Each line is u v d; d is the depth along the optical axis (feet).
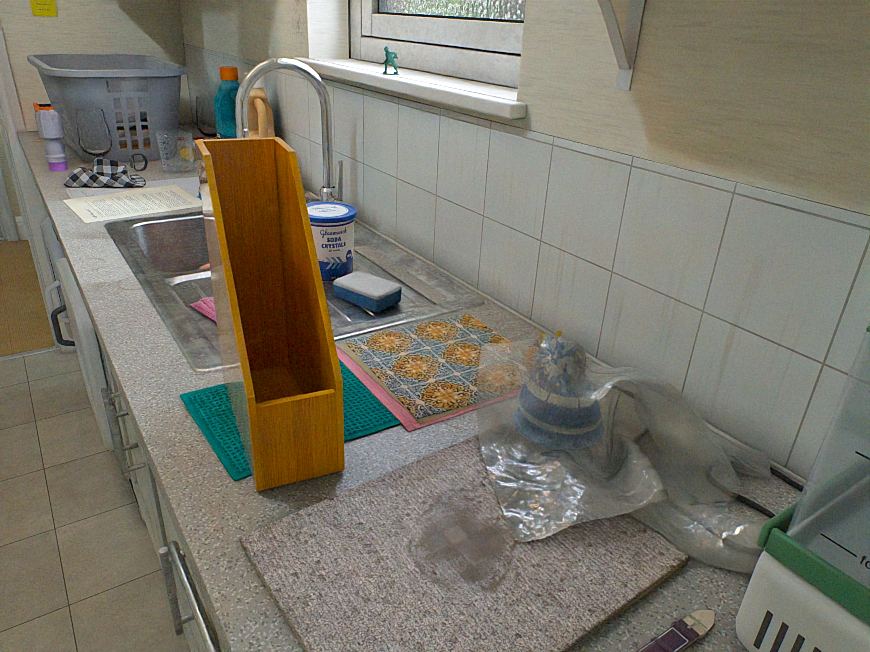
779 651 1.556
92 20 7.499
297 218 2.268
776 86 2.186
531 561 1.916
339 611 1.727
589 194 2.966
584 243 3.060
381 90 4.359
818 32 2.042
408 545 1.949
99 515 6.091
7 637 4.901
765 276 2.341
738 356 2.504
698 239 2.540
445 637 1.670
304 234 2.203
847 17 1.966
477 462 2.327
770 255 2.308
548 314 3.388
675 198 2.587
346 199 5.129
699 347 2.645
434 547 1.946
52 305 6.885
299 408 2.092
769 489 2.316
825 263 2.155
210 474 2.250
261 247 2.602
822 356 2.231
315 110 5.254
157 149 6.469
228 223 2.505
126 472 4.038
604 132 2.844
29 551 5.662
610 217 2.891
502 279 3.654
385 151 4.447
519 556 1.932
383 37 4.908
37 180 5.625
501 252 3.608
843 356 2.172
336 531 1.989
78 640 4.906
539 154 3.184
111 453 6.921
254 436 2.066
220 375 2.846
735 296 2.459
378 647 1.635
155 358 2.953
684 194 2.549
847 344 2.152
